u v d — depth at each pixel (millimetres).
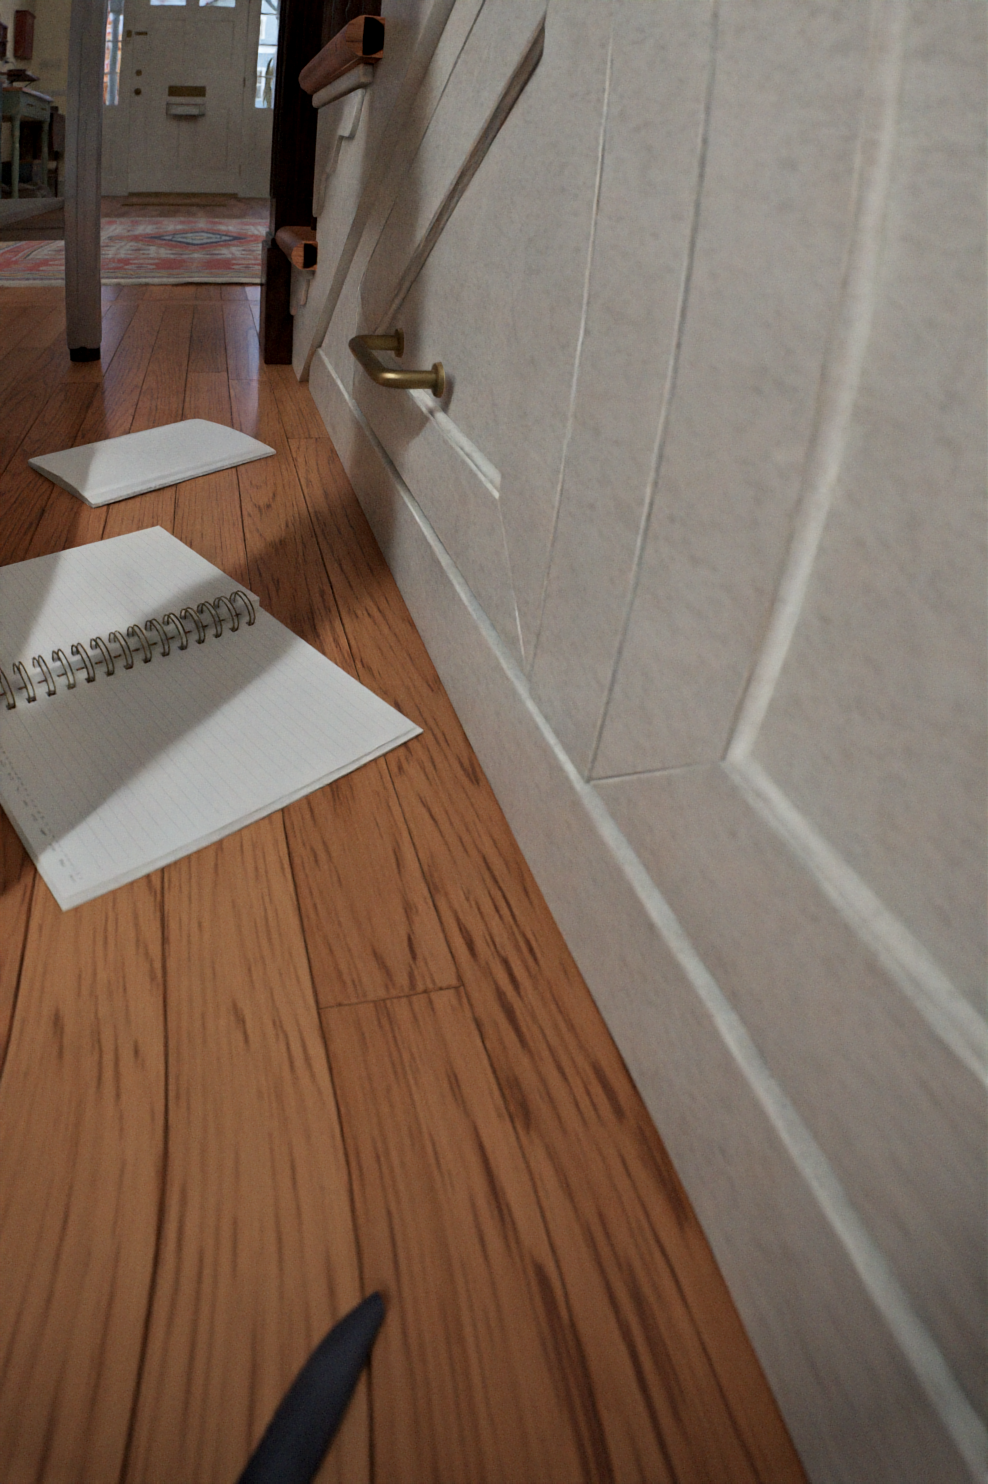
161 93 6440
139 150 6570
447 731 418
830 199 160
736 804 194
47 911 275
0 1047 217
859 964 142
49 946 259
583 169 280
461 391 456
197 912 289
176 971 259
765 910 176
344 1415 157
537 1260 178
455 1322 168
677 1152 196
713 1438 161
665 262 231
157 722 394
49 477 693
